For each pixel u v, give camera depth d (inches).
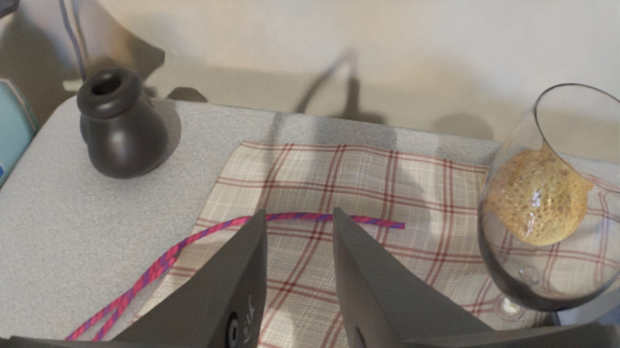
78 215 11.82
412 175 12.49
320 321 9.81
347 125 13.96
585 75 14.34
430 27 14.73
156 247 11.16
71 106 15.01
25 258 10.82
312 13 15.31
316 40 16.05
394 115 17.69
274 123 14.07
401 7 14.46
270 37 16.33
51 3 16.67
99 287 10.37
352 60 16.34
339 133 13.73
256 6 15.51
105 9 16.60
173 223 11.65
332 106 18.02
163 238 11.34
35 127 14.44
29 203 12.10
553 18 13.24
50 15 17.15
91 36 17.70
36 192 12.38
